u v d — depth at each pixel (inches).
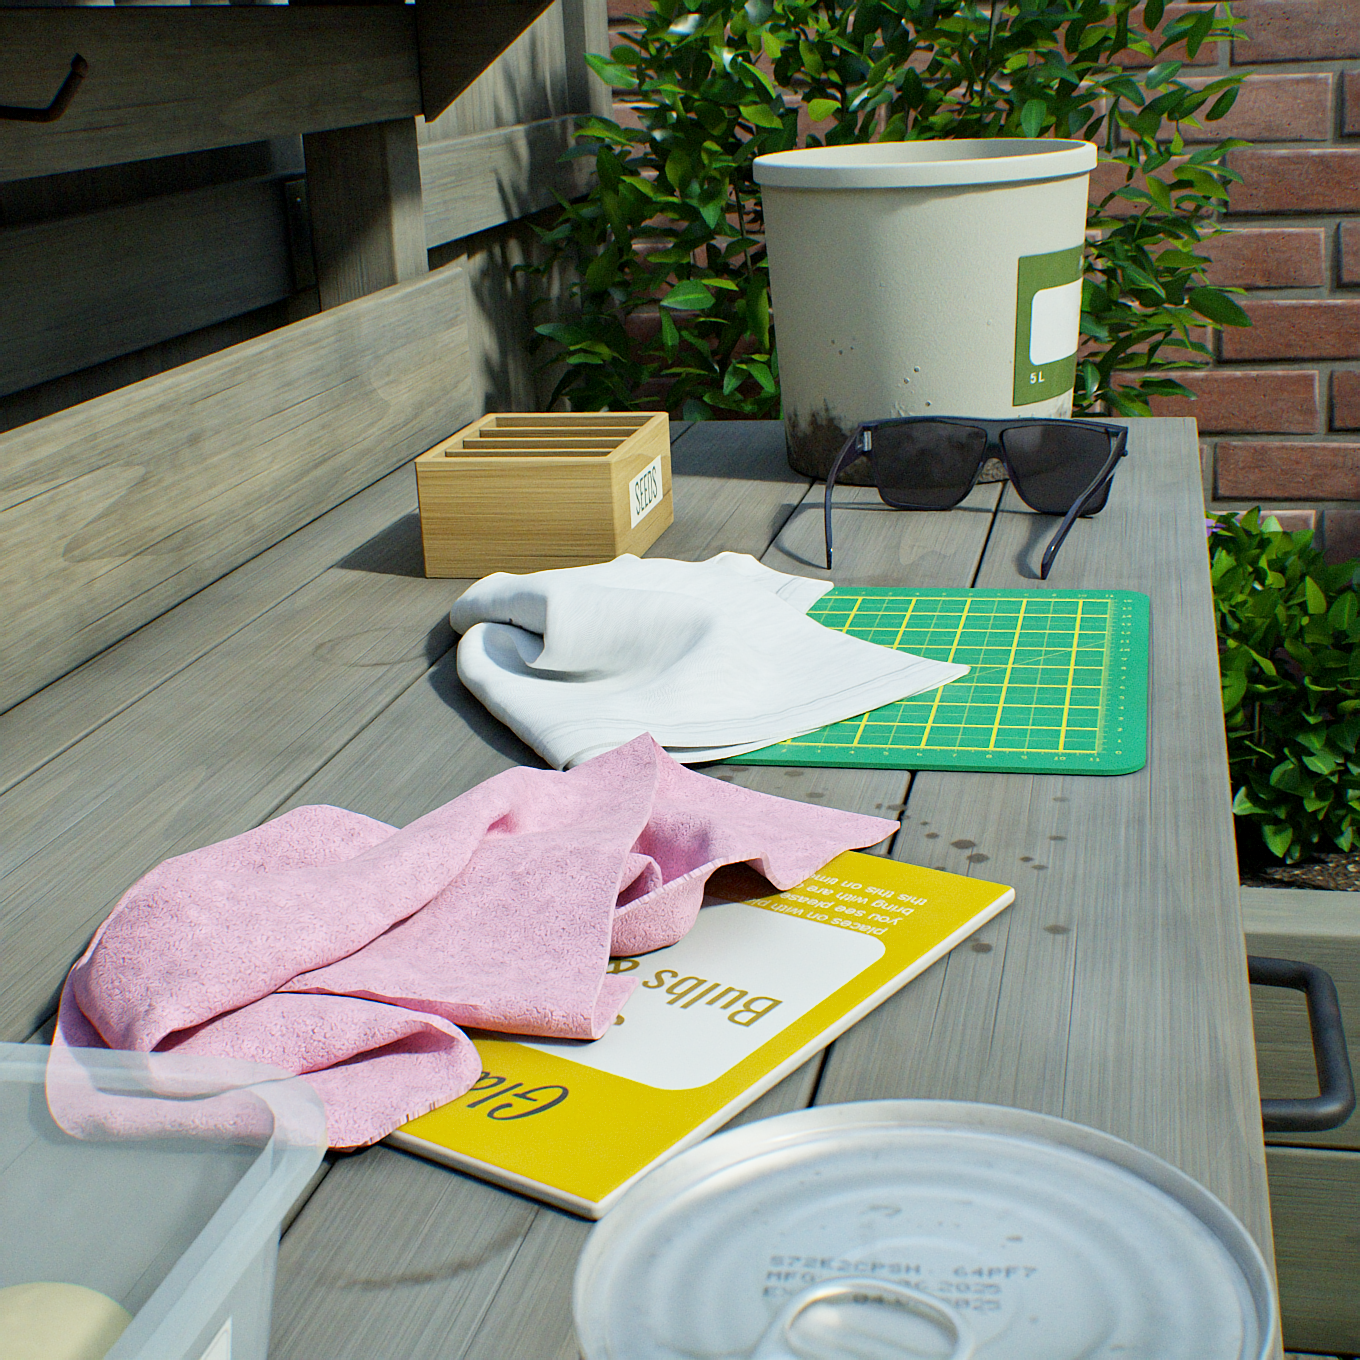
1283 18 80.53
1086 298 69.18
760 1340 9.86
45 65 34.96
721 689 31.37
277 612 39.49
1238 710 71.67
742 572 39.42
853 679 32.89
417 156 54.74
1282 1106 25.86
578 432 43.41
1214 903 24.74
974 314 45.49
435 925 23.45
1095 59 69.12
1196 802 27.86
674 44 70.69
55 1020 23.28
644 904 22.95
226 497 42.17
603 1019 21.90
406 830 25.13
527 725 30.72
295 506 45.59
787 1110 20.56
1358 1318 69.07
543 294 81.32
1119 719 30.89
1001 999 22.62
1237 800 71.41
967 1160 11.42
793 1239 10.80
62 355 43.32
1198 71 81.83
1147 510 43.86
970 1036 21.85
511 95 76.33
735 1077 20.75
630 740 29.76
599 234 77.86
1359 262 82.60
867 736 30.72
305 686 34.87
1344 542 86.10
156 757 31.76
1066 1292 10.23
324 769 30.85
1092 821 27.40
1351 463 85.15
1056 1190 11.09
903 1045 21.73
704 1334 10.03
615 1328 10.09
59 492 35.69
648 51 70.37
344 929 22.42
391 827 26.51
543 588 33.01
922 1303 10.12
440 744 31.68
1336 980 65.66
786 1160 11.50
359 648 36.88
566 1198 18.89
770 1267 10.57
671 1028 21.83
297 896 22.54
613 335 78.25
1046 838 26.92
